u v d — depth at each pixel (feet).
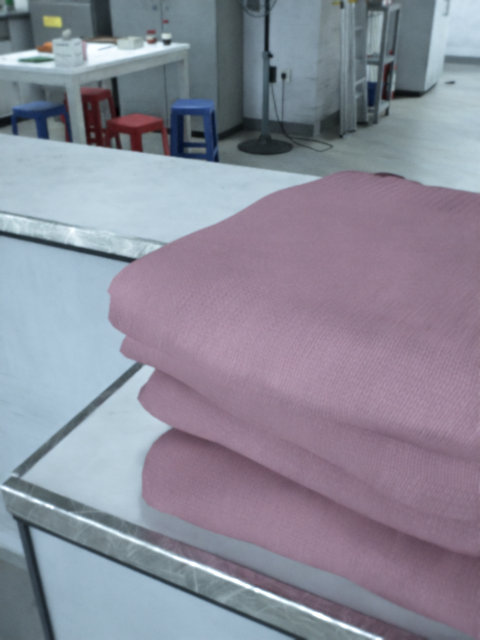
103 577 1.655
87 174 3.897
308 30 15.605
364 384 1.014
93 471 1.652
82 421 1.827
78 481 1.621
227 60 15.871
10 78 11.357
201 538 1.462
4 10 17.081
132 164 4.083
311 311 1.126
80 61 11.068
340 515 1.327
